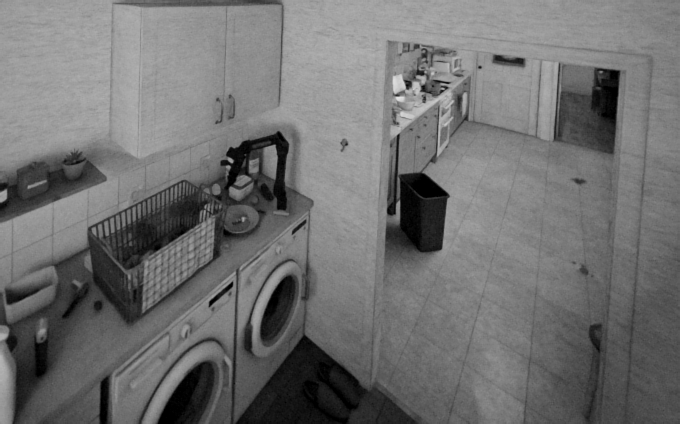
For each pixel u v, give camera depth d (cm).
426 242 293.2
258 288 180.5
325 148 209.6
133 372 125.7
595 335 179.5
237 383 171.6
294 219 199.4
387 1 183.9
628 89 123.9
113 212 178.4
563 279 271.0
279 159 200.9
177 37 166.7
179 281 146.1
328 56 208.2
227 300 162.6
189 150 213.6
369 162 190.7
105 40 171.6
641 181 121.5
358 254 195.1
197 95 177.7
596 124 614.5
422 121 395.9
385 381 195.1
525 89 556.2
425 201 289.9
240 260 165.8
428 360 207.2
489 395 190.2
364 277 191.2
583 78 802.0
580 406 186.6
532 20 143.0
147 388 132.1
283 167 200.4
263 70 216.6
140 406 130.2
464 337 222.0
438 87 458.3
